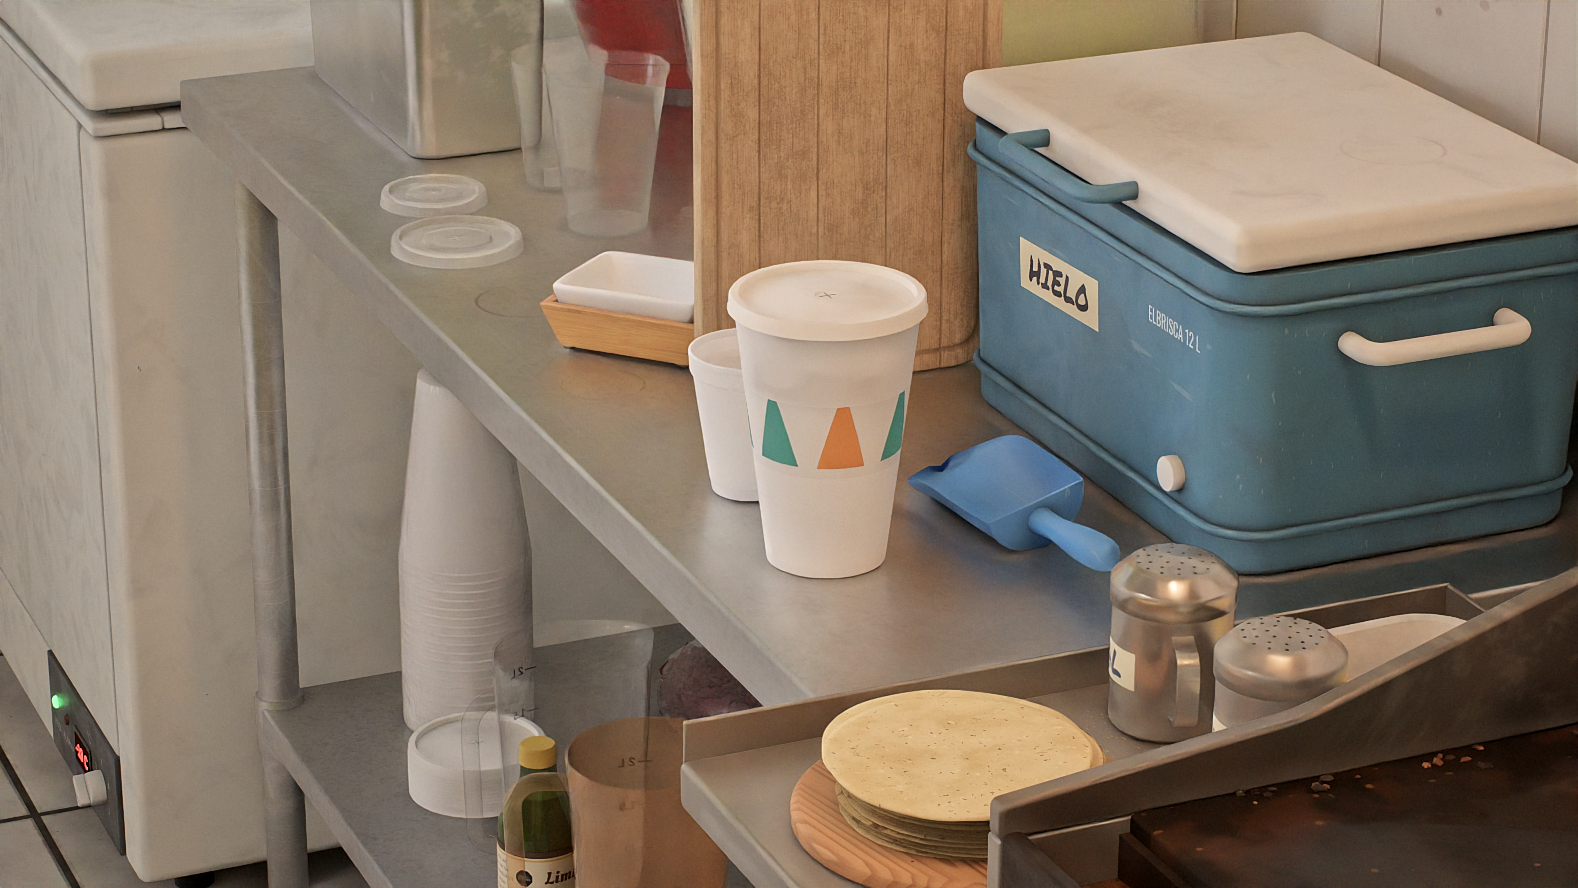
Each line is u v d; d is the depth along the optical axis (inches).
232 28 138.22
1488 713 79.21
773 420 93.47
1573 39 99.55
